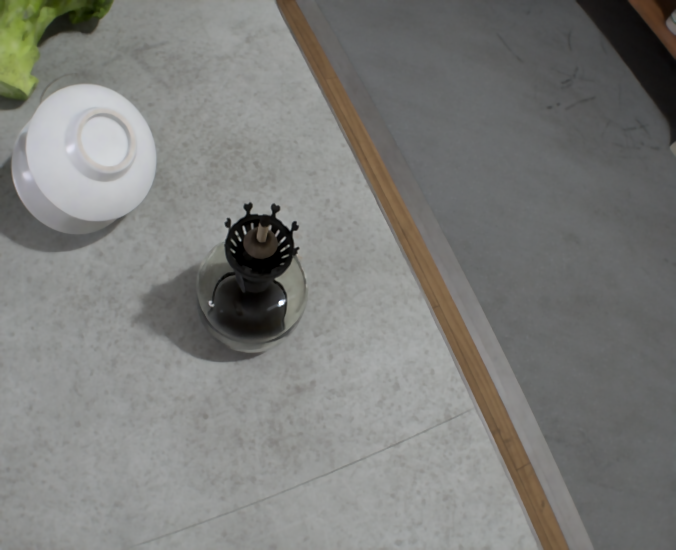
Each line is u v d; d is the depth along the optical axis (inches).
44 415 14.04
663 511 47.39
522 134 63.48
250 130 19.39
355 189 19.26
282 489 14.69
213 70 20.22
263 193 18.42
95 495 13.51
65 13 20.08
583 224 59.79
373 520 14.82
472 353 50.27
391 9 68.15
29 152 13.48
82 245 16.32
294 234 18.03
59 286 15.63
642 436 50.35
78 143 13.65
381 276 18.06
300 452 15.22
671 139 70.75
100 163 14.26
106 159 14.40
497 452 16.42
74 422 14.17
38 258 15.83
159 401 14.96
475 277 53.71
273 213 13.26
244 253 14.06
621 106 70.80
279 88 20.48
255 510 14.30
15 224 16.09
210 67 20.26
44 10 17.23
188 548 13.49
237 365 15.88
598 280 57.00
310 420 15.67
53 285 15.60
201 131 18.95
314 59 61.36
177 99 19.32
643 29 82.01
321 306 17.20
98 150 14.26
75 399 14.43
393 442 15.89
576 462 47.83
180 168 18.16
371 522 14.79
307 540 14.24
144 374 15.18
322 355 16.55
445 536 15.00
